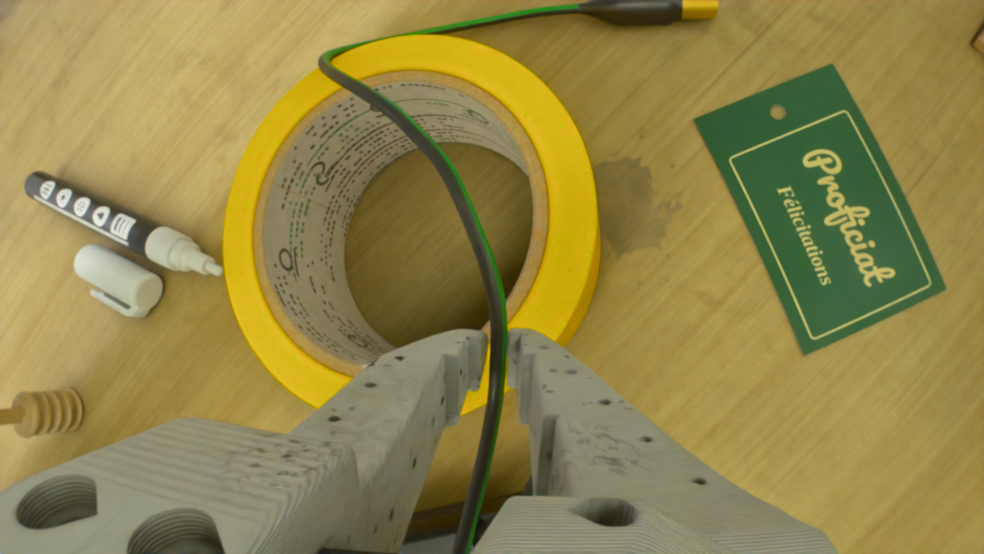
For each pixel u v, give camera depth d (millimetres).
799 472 151
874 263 152
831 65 161
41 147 236
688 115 170
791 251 158
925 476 142
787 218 160
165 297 206
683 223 167
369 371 79
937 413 143
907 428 145
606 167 174
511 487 169
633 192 171
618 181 173
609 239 171
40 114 240
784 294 157
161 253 191
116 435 204
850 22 162
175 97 217
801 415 153
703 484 53
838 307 153
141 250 195
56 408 197
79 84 235
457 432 174
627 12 169
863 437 148
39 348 221
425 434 76
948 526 138
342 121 151
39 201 215
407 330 182
